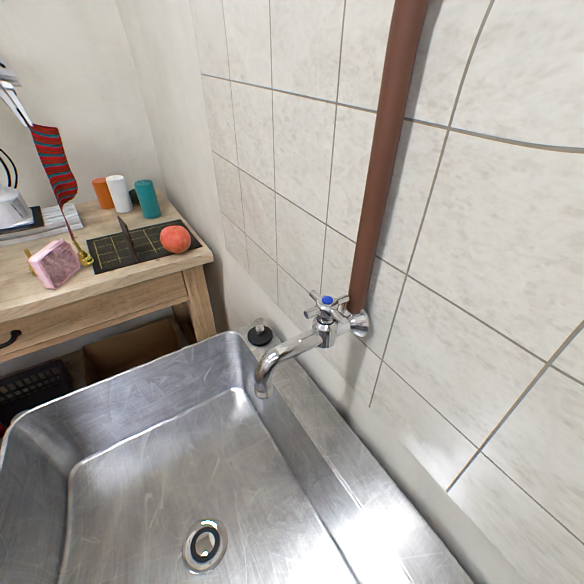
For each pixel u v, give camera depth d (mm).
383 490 496
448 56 252
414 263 348
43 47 1039
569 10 203
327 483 553
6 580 504
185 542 606
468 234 285
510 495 343
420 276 346
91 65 1096
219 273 1118
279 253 629
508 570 399
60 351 1577
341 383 600
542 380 271
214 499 664
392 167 312
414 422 441
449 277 316
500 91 230
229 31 516
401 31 248
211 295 1361
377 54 303
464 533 438
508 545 373
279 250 625
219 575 572
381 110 284
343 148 383
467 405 350
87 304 898
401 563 429
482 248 278
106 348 1428
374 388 498
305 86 404
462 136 261
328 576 570
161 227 1095
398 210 343
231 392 864
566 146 211
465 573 428
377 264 397
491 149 246
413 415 437
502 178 246
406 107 296
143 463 720
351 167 382
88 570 590
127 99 1187
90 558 600
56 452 668
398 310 393
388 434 519
